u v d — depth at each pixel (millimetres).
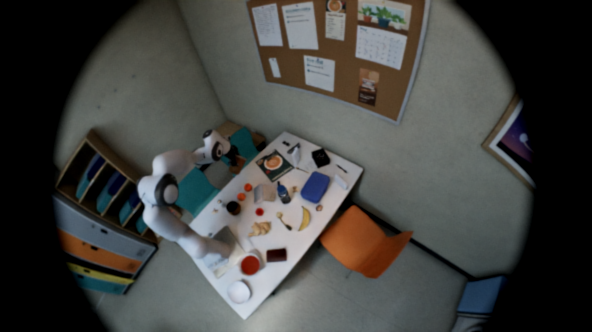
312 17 566
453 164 650
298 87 1023
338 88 841
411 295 1165
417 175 898
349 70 709
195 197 1451
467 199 683
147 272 1562
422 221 1138
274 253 934
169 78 1320
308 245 960
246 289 831
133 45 778
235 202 1097
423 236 1253
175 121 1665
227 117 2245
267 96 1323
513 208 405
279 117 1457
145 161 1547
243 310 773
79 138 721
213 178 2290
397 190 1129
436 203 911
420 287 1183
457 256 1028
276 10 613
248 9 672
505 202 448
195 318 1257
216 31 974
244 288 840
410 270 1310
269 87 1215
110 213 1184
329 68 770
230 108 1957
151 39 890
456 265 1107
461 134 521
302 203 1117
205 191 1520
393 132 825
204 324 1223
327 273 1460
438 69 419
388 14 373
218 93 1844
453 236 947
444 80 432
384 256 896
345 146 1192
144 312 1224
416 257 1367
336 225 1272
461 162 602
